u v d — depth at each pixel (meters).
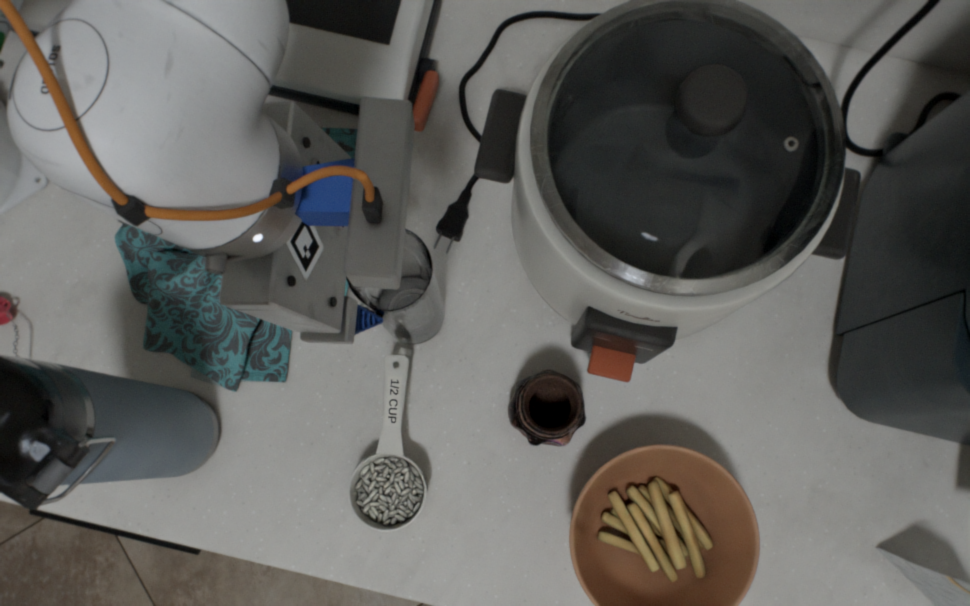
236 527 0.612
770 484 0.618
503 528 0.613
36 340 0.629
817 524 0.615
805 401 0.626
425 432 0.622
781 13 0.638
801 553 0.612
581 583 0.537
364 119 0.327
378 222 0.320
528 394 0.561
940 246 0.488
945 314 0.464
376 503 0.588
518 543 0.612
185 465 0.573
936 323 0.472
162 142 0.252
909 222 0.538
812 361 0.630
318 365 0.628
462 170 0.648
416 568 0.609
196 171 0.269
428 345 0.630
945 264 0.477
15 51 0.658
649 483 0.590
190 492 0.615
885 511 0.616
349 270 0.320
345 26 0.582
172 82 0.249
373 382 0.626
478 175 0.515
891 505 0.617
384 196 0.324
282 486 0.616
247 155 0.290
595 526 0.598
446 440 0.621
